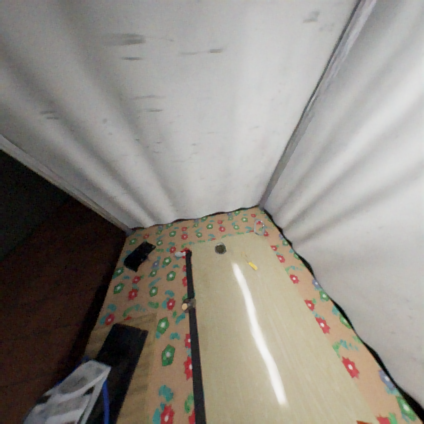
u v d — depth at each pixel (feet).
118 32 0.566
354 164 0.845
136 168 1.139
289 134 1.194
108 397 0.746
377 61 0.670
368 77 0.713
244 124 1.020
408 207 0.649
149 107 0.797
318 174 1.078
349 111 0.822
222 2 0.572
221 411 0.783
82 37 0.573
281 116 1.026
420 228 0.639
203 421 0.765
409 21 0.562
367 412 0.755
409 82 0.578
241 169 1.418
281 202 1.688
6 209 4.985
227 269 1.409
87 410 0.654
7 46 0.541
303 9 0.632
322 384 0.834
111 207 1.483
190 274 1.395
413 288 0.669
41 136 0.802
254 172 1.507
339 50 0.739
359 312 0.982
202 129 1.000
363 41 0.694
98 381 0.720
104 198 1.338
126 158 1.042
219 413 0.779
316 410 0.769
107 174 1.132
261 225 1.845
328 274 1.152
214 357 0.945
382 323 0.850
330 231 1.050
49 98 0.686
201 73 0.746
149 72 0.681
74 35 0.568
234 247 1.603
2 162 5.118
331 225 1.042
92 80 0.685
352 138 0.812
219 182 1.532
